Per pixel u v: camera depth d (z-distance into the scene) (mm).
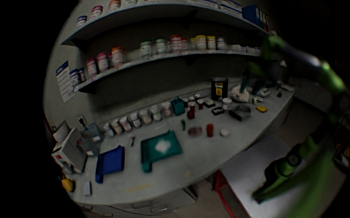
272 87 1195
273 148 541
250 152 557
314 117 1620
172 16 475
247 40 976
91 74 252
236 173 446
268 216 178
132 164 345
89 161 256
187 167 365
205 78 903
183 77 785
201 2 396
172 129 587
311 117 1657
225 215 569
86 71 310
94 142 404
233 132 535
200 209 658
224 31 779
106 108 508
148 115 610
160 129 587
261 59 261
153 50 567
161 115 674
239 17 535
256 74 300
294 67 2626
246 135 503
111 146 416
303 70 2303
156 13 373
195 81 861
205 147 460
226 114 698
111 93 503
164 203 359
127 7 202
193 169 356
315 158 78
